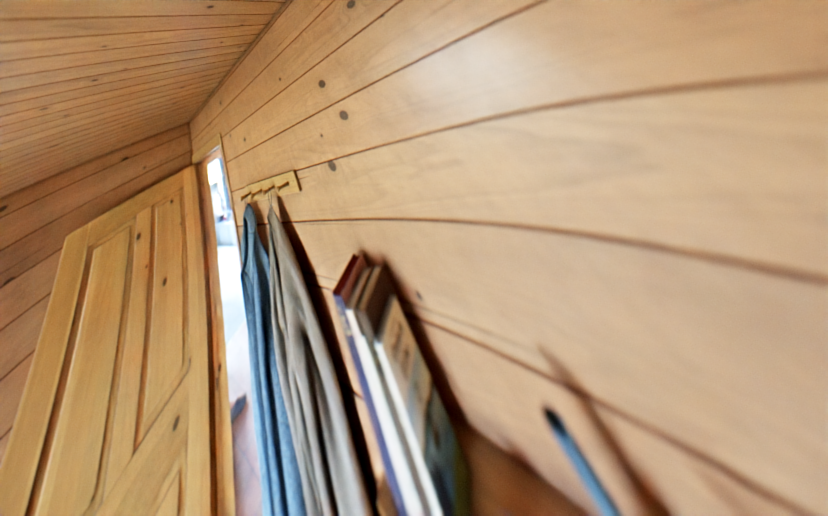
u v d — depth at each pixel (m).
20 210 1.584
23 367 1.364
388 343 0.552
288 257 0.897
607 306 0.421
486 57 0.504
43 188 1.666
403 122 0.636
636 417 0.421
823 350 0.342
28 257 1.508
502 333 0.508
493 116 0.496
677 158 0.372
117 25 0.728
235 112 1.495
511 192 0.481
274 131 1.131
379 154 0.689
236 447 2.284
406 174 0.629
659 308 0.394
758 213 0.348
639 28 0.385
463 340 0.555
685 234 0.375
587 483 0.399
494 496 0.501
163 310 1.555
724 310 0.368
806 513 0.366
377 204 0.694
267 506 0.881
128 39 0.810
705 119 0.360
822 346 0.342
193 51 1.105
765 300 0.353
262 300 1.005
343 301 0.622
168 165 2.039
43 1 0.560
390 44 0.670
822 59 0.327
